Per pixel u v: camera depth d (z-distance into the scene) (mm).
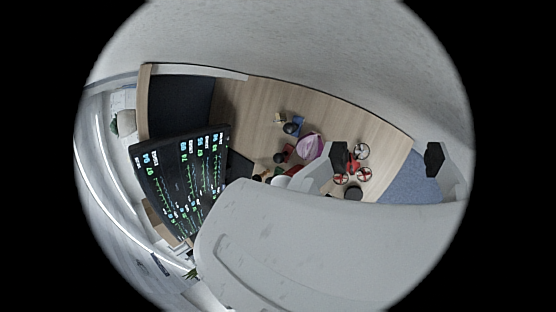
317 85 236
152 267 929
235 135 498
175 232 317
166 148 223
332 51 55
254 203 64
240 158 502
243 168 509
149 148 183
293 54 87
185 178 306
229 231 56
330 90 236
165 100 331
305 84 293
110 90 1066
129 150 139
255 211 60
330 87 198
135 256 640
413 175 664
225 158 433
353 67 65
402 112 93
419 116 62
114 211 912
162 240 2755
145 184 189
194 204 376
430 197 524
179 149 258
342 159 71
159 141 203
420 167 609
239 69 290
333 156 74
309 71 135
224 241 54
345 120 295
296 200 55
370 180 294
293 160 403
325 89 251
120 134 161
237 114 464
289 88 343
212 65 251
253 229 52
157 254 1962
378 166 274
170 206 278
